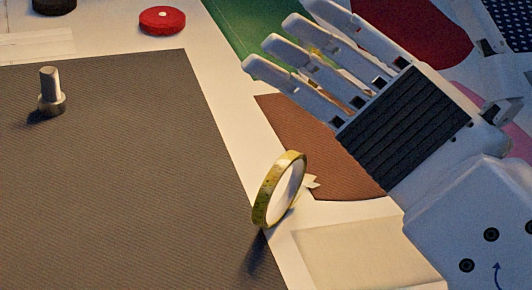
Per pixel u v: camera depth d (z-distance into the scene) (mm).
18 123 942
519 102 488
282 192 881
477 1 487
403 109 519
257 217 792
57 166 889
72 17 1129
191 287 770
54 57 1051
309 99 557
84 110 968
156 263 791
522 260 409
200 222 837
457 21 1185
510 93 481
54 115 955
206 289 769
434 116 503
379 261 810
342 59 545
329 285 783
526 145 969
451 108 497
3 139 918
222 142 937
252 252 809
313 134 959
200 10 1162
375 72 542
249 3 1185
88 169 888
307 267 799
